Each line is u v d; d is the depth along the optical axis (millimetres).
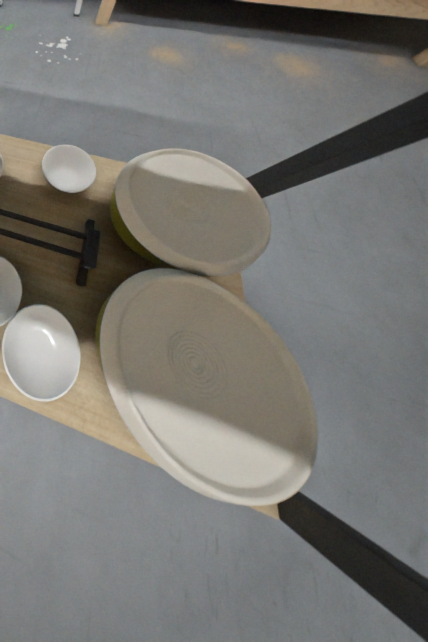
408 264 628
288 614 382
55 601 396
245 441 250
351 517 427
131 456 474
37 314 393
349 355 540
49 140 878
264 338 288
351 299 593
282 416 256
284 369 273
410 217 689
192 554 414
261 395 267
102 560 414
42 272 445
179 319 309
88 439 488
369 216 695
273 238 674
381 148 313
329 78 985
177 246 346
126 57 1103
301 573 400
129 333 297
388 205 709
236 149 828
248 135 856
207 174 407
